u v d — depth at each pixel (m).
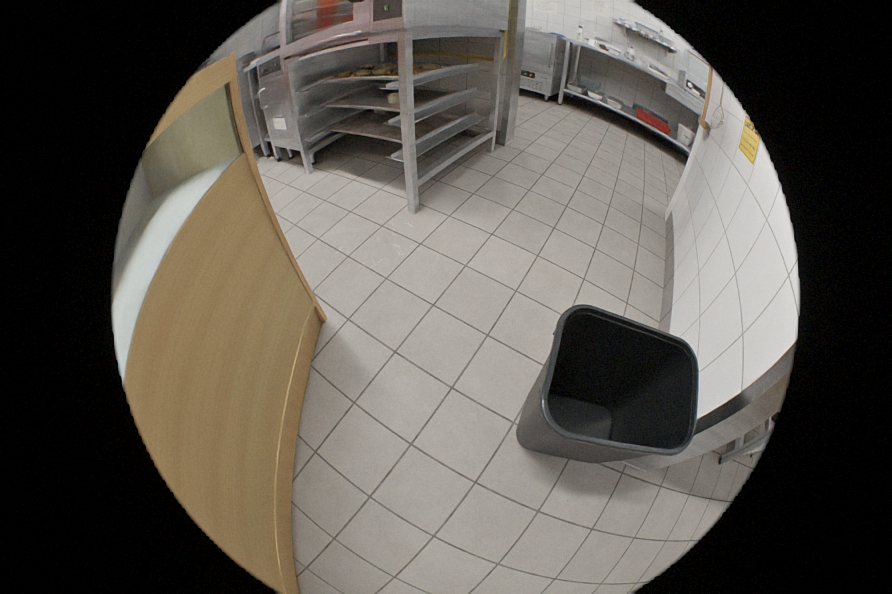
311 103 1.219
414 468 0.681
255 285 0.532
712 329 0.507
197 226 0.319
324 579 0.408
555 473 0.668
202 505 0.205
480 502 0.627
